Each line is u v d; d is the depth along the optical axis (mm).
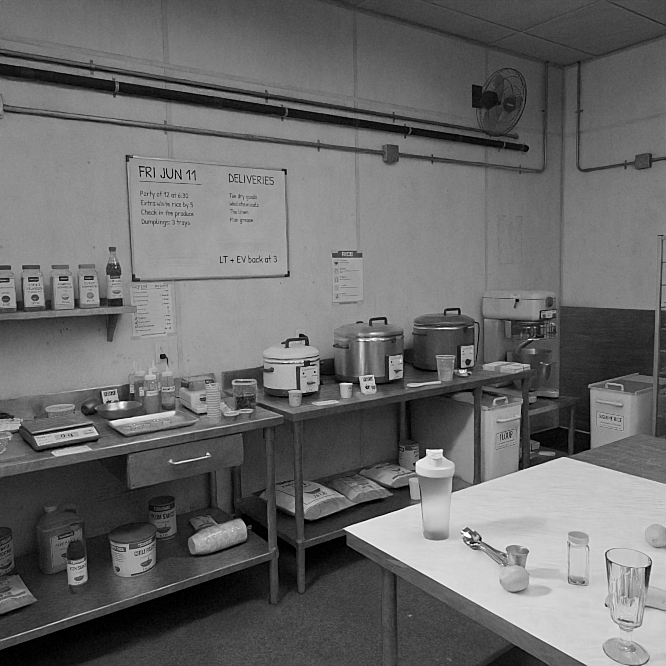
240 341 3489
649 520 1663
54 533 2660
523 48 4582
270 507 2819
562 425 5291
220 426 2611
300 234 3672
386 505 3362
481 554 1488
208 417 2776
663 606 1224
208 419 2739
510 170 4736
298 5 3558
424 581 1408
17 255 2801
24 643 2608
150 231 3137
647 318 4620
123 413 2699
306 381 3119
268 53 3468
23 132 2781
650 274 4580
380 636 2604
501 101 4623
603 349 4929
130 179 3061
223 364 3437
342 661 2443
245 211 3440
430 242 4296
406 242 4167
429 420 4055
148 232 3132
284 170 3561
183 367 3301
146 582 2582
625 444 2365
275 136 3530
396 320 4162
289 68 3552
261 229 3506
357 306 3960
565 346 5209
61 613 2360
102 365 3054
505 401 3787
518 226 4837
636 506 1760
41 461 2204
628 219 4685
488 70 4518
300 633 2637
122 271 3079
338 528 3078
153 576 2632
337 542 3506
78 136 2917
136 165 3074
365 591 2968
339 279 3859
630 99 4604
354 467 4037
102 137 2980
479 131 4472
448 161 4311
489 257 4664
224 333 3428
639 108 4554
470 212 4510
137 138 3078
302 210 3669
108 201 3017
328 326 3838
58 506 2979
